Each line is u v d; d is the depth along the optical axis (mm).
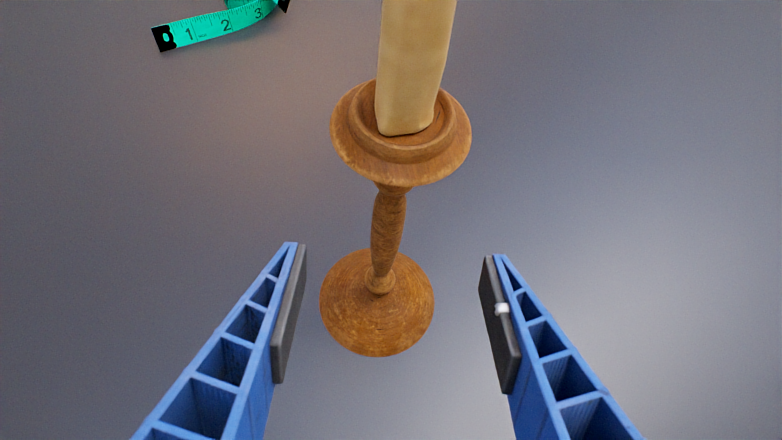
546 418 78
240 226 272
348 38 359
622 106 344
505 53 364
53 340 233
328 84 333
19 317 237
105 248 259
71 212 268
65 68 323
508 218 288
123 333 237
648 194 305
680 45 384
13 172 279
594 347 251
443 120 137
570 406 78
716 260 284
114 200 274
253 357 82
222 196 281
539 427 81
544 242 282
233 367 89
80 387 223
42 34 337
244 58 340
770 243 293
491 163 309
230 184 286
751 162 326
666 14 404
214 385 77
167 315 243
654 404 239
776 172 323
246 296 97
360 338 238
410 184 131
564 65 362
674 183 312
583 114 337
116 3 359
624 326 259
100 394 222
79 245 259
